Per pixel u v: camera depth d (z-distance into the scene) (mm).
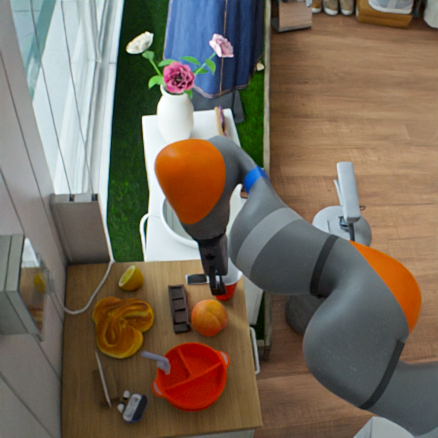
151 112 2520
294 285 900
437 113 3221
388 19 3585
